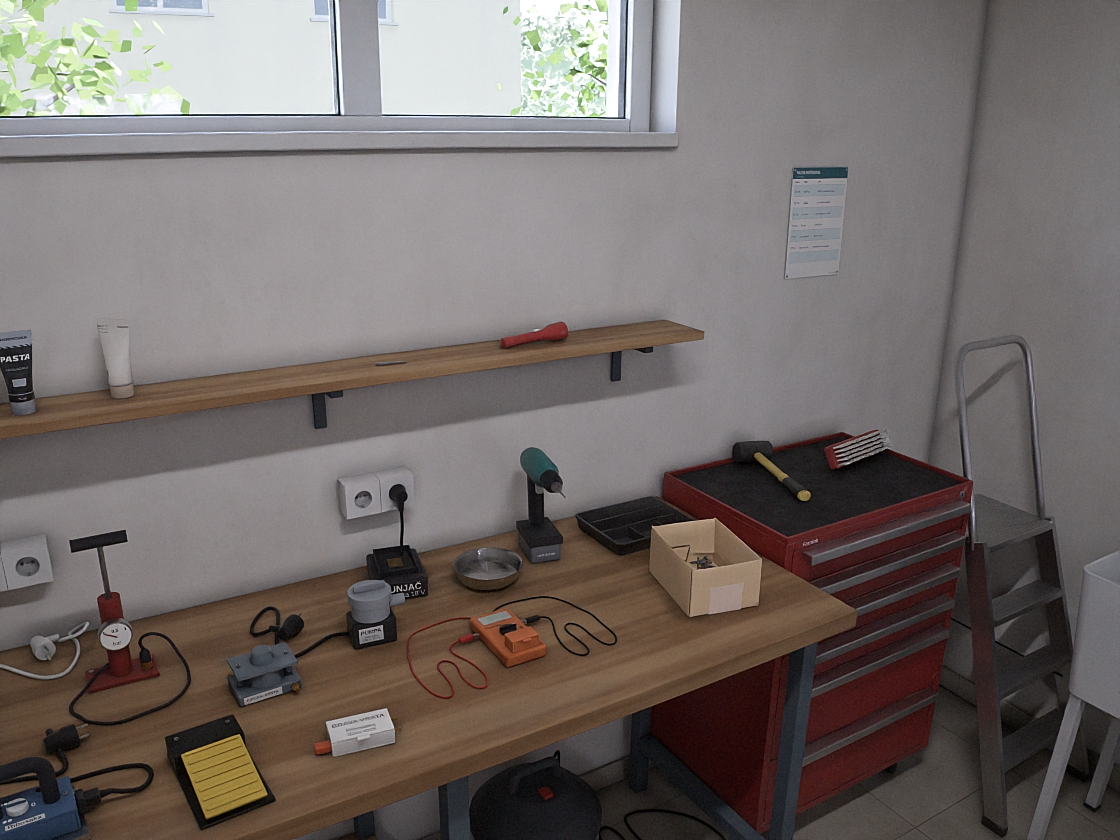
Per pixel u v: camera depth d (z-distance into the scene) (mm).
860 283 2593
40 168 1474
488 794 2047
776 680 2111
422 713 1495
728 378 2422
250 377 1702
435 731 1451
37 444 1587
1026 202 2565
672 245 2204
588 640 1717
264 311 1737
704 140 2169
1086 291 2452
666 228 2181
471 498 2101
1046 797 2279
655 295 2219
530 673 1611
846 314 2597
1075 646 2138
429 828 2309
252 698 1506
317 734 1437
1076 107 2392
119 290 1591
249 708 1498
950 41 2522
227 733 1377
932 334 2834
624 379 2239
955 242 2772
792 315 2484
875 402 2775
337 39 1778
